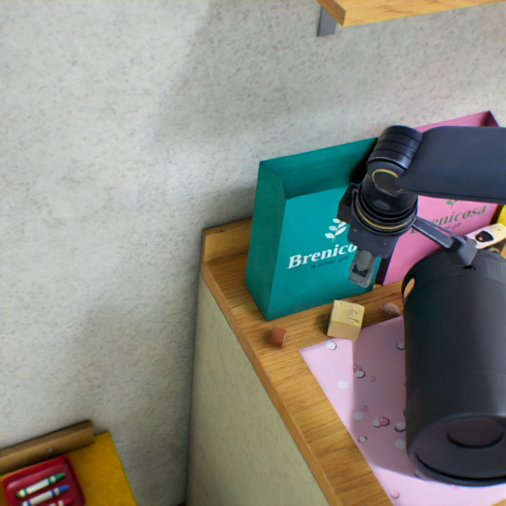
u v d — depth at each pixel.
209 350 1.283
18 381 1.217
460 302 0.971
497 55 1.188
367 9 0.738
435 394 0.894
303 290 1.106
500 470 0.948
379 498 0.942
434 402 0.888
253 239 1.095
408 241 1.138
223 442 1.344
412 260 1.180
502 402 0.861
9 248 1.021
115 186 1.028
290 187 1.061
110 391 1.346
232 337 1.154
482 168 0.650
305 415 1.016
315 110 1.096
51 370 1.234
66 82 0.888
